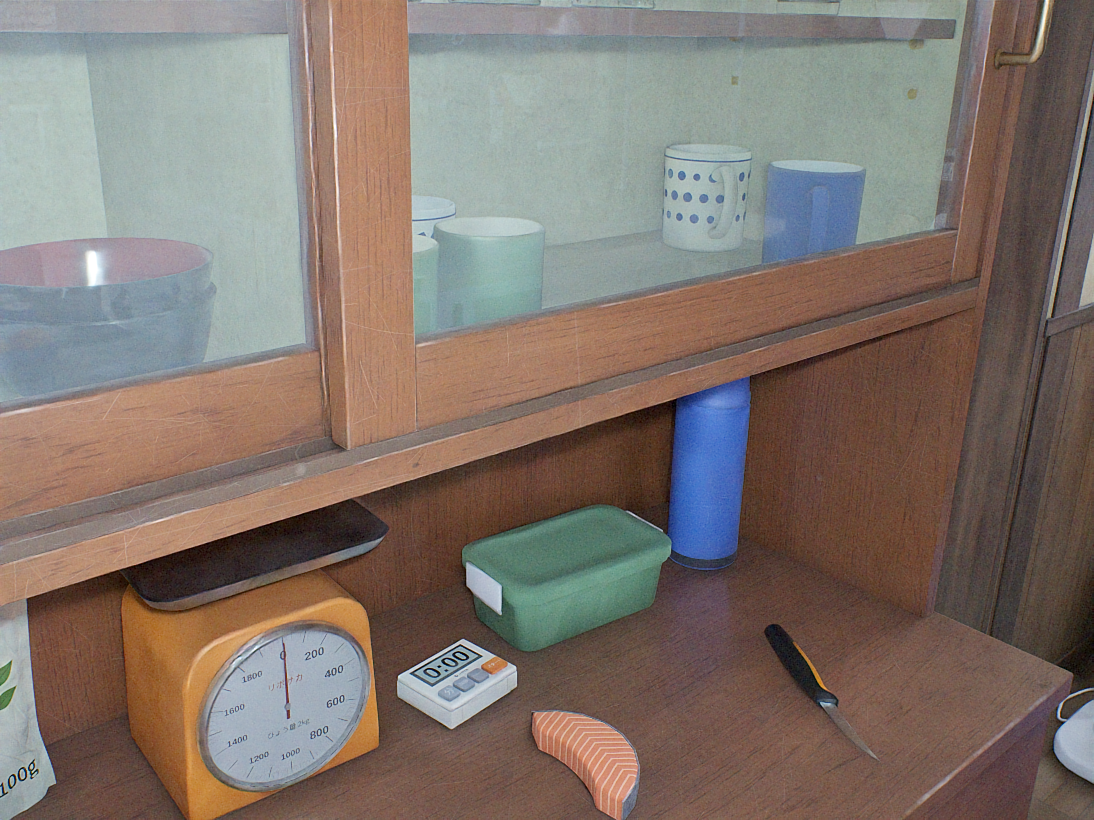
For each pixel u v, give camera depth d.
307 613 0.756
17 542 0.433
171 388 0.486
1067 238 1.881
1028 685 0.945
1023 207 1.875
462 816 0.774
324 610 0.764
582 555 1.007
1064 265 1.897
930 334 0.977
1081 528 2.354
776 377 1.121
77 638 0.830
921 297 0.871
